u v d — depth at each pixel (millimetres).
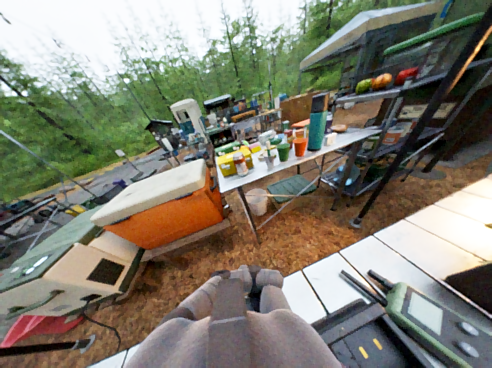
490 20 281
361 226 872
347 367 123
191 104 4762
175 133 5574
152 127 11019
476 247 191
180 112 5654
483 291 140
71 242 562
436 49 577
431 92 816
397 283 168
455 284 161
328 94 456
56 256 495
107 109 18284
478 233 204
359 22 3483
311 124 543
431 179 1031
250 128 5608
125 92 21759
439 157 985
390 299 162
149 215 611
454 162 1106
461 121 985
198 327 51
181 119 5729
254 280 122
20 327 718
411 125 798
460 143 1046
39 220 3008
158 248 778
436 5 3305
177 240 792
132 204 552
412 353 120
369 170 996
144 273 836
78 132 10614
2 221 1455
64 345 641
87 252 587
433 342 124
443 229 223
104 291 602
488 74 606
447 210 247
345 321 144
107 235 698
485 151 1111
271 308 84
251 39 17177
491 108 858
